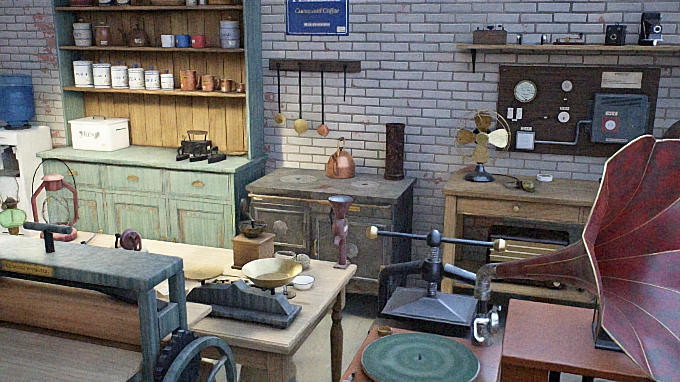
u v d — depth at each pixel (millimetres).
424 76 3845
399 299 2216
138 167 4098
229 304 2053
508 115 3689
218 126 4351
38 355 1583
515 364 1925
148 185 4111
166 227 4145
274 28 4075
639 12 3405
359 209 3591
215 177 3938
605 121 3454
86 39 4373
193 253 2629
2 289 1705
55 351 1603
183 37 4117
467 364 1596
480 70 3733
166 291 2174
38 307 1653
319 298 2194
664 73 3433
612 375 1838
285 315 1995
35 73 4757
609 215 1311
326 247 3697
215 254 2618
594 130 3491
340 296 2468
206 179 3962
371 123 4024
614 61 3496
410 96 3901
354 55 3953
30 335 1686
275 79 4157
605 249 1415
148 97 4472
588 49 3322
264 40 4119
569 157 3691
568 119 3600
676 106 3454
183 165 3962
